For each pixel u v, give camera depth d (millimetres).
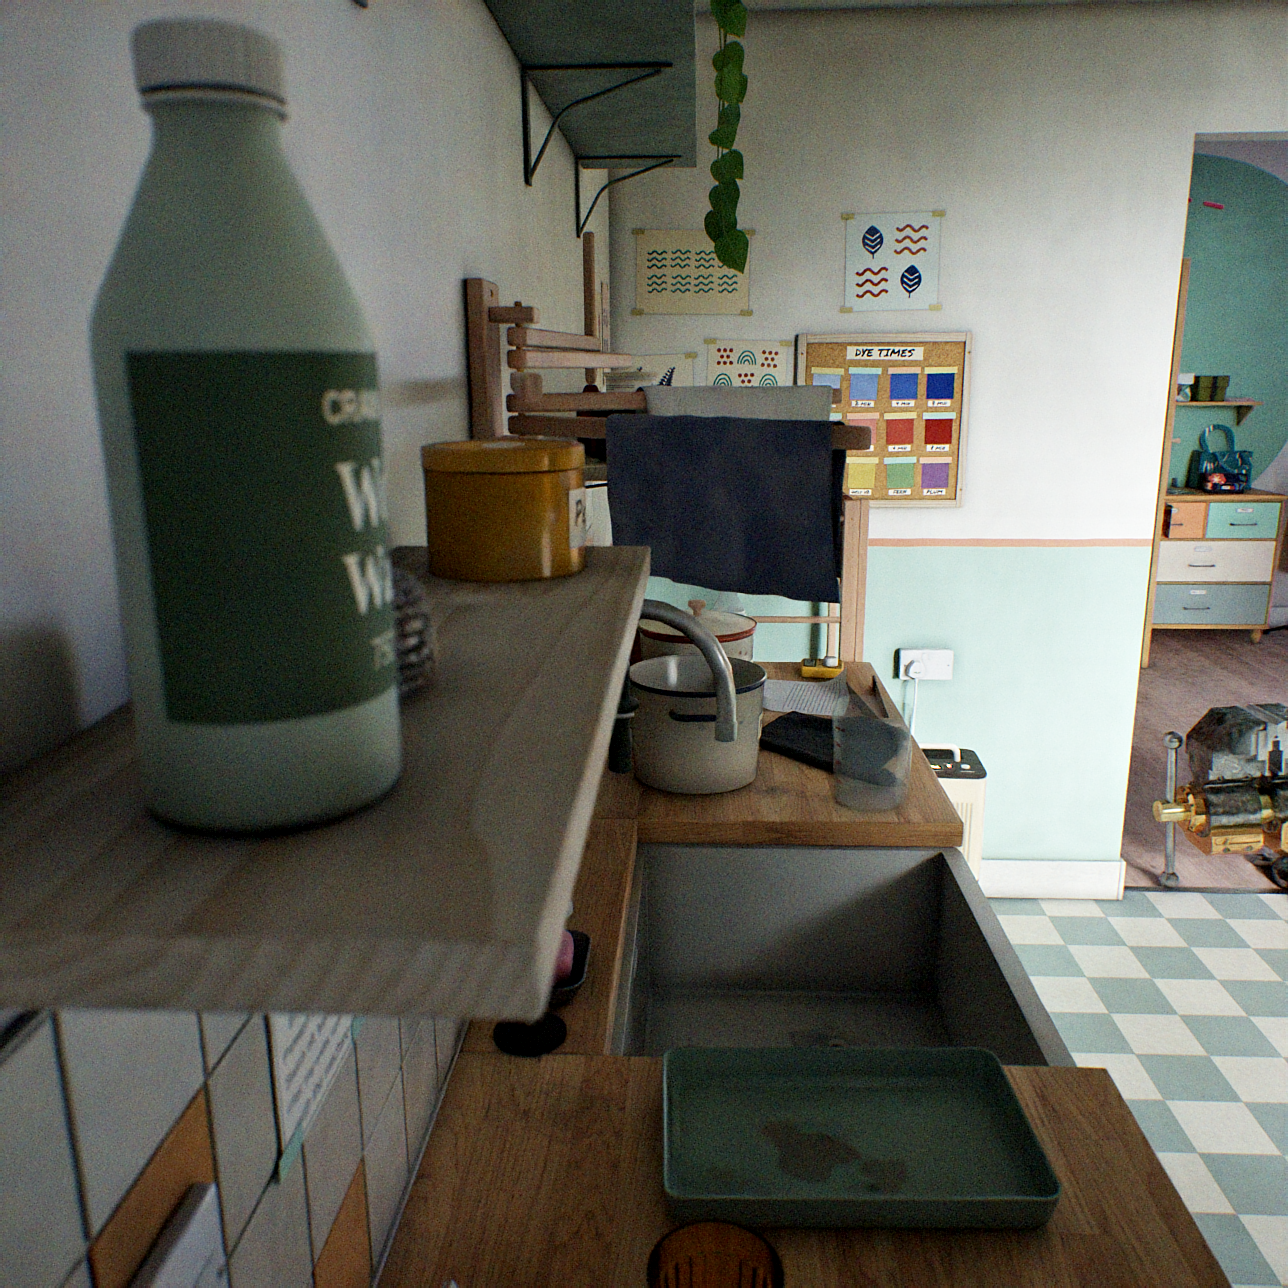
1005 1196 864
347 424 317
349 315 317
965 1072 1001
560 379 1907
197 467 298
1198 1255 810
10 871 307
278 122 317
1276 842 3227
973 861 2942
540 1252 818
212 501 301
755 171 2852
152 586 310
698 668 1851
